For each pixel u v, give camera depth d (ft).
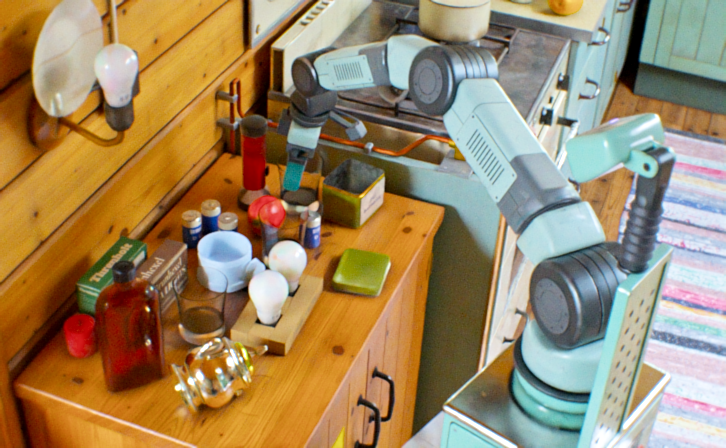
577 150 3.578
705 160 12.211
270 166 6.837
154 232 6.214
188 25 6.135
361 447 6.044
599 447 4.250
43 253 5.268
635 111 13.102
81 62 4.932
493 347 7.954
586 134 3.571
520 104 7.259
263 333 5.426
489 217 6.594
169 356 5.377
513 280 8.352
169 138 6.279
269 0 6.992
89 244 5.689
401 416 7.150
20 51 4.657
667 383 4.726
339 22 7.912
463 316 7.095
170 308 5.676
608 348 3.799
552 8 8.252
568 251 4.388
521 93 7.387
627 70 14.002
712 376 9.253
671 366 9.342
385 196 6.622
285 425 5.035
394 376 6.603
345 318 5.681
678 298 10.126
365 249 6.177
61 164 5.229
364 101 7.080
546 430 4.438
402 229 6.351
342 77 5.499
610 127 3.555
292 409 5.123
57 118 4.953
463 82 4.770
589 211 4.475
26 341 5.308
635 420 4.529
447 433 4.626
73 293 5.707
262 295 5.316
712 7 12.284
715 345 9.591
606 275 4.282
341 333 5.583
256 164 6.254
